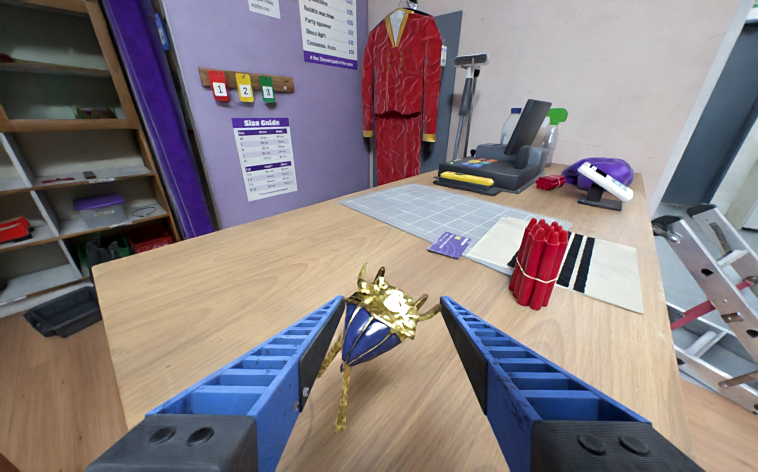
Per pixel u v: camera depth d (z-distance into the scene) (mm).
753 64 2893
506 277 370
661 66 940
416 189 772
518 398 65
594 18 1014
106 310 297
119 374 227
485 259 408
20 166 1377
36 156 1595
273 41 1289
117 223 1728
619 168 741
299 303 313
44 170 1632
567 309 312
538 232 280
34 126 1361
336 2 1475
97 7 1405
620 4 960
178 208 1831
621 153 1078
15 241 1464
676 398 216
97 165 1794
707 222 1351
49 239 1518
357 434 188
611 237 497
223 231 492
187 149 1697
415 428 192
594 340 270
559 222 556
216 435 54
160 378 224
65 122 1432
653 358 251
